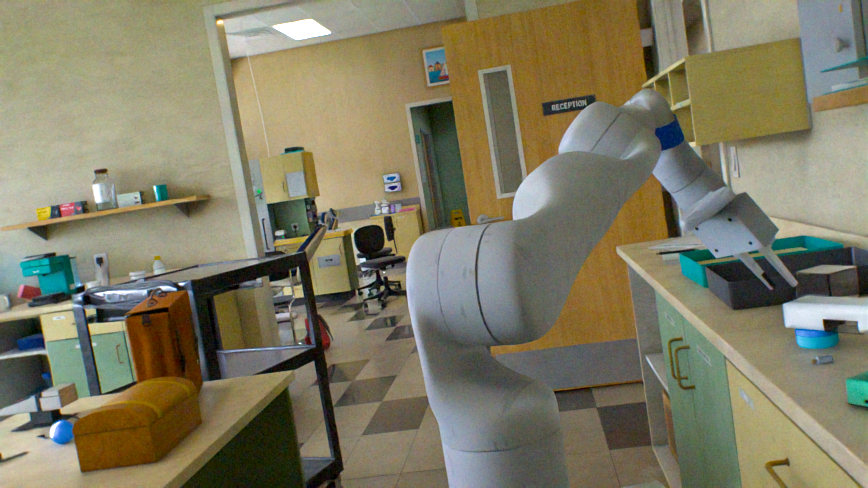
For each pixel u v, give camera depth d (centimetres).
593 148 92.3
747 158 284.7
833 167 206.8
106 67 476.3
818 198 220.8
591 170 74.9
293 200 973.0
